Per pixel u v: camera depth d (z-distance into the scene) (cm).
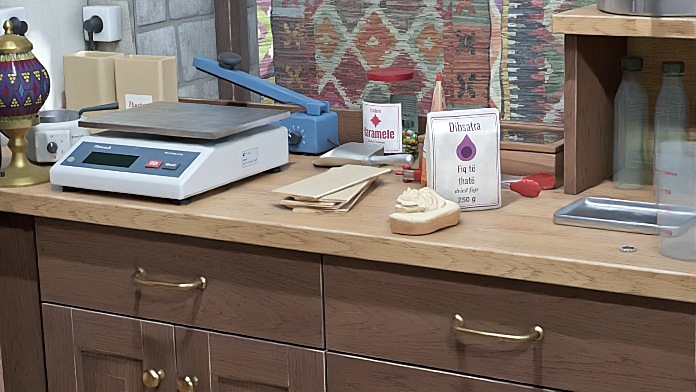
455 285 216.8
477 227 222.0
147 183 243.3
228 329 241.1
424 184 239.6
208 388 246.0
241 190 251.6
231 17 333.7
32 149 278.4
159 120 258.3
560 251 207.3
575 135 238.6
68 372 262.3
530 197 239.8
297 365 235.2
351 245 221.6
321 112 281.4
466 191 230.7
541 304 210.0
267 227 229.2
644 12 223.7
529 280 207.2
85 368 261.0
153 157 248.4
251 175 263.3
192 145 249.3
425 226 217.7
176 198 240.8
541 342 211.3
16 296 267.8
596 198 231.6
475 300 215.5
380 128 267.4
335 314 229.2
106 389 258.5
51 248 258.1
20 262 265.4
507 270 208.6
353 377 229.9
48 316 262.0
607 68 247.7
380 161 261.3
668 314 200.2
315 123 276.1
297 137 277.2
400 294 222.1
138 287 249.4
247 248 235.5
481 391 218.2
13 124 258.7
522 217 227.2
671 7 221.6
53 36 309.1
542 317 210.3
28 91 256.3
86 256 254.2
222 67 288.2
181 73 327.1
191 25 328.2
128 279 250.2
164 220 239.8
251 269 236.0
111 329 254.7
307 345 233.3
